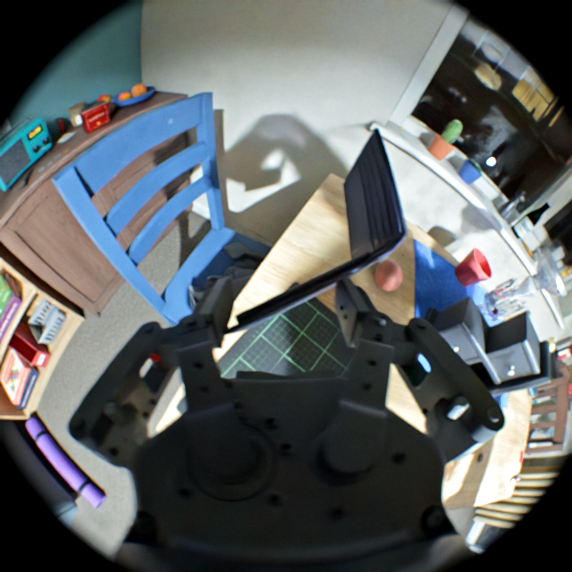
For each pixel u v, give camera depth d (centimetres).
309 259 42.6
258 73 50.4
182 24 32.9
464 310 32.5
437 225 68.4
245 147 80.3
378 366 5.5
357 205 18.8
